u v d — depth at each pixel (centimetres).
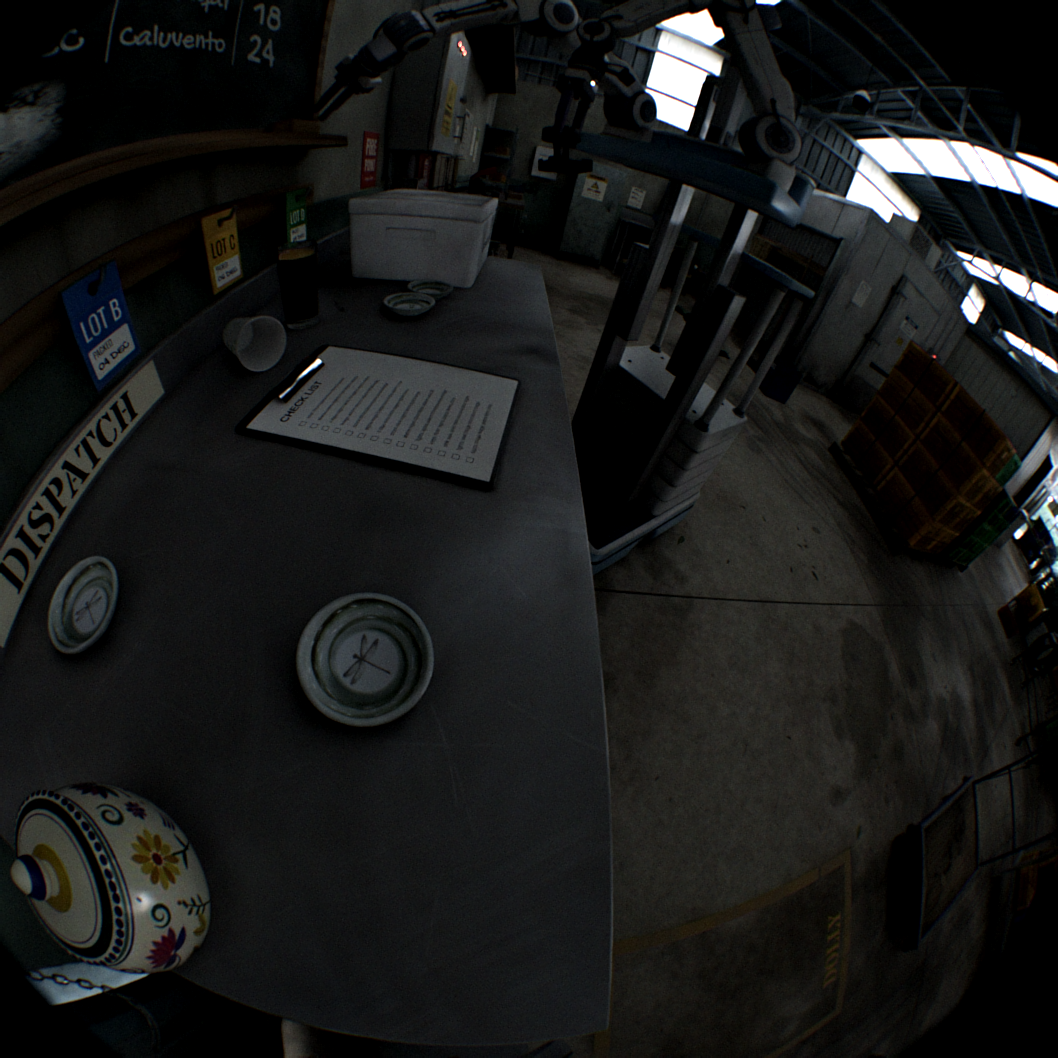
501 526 35.7
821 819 87.4
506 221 248.3
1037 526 352.7
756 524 181.9
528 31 32.7
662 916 69.1
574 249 463.5
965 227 195.7
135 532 26.8
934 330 262.8
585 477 142.8
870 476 241.4
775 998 39.9
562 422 48.1
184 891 9.4
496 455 41.1
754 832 86.3
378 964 12.6
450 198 68.8
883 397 212.7
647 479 126.2
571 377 236.9
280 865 15.4
